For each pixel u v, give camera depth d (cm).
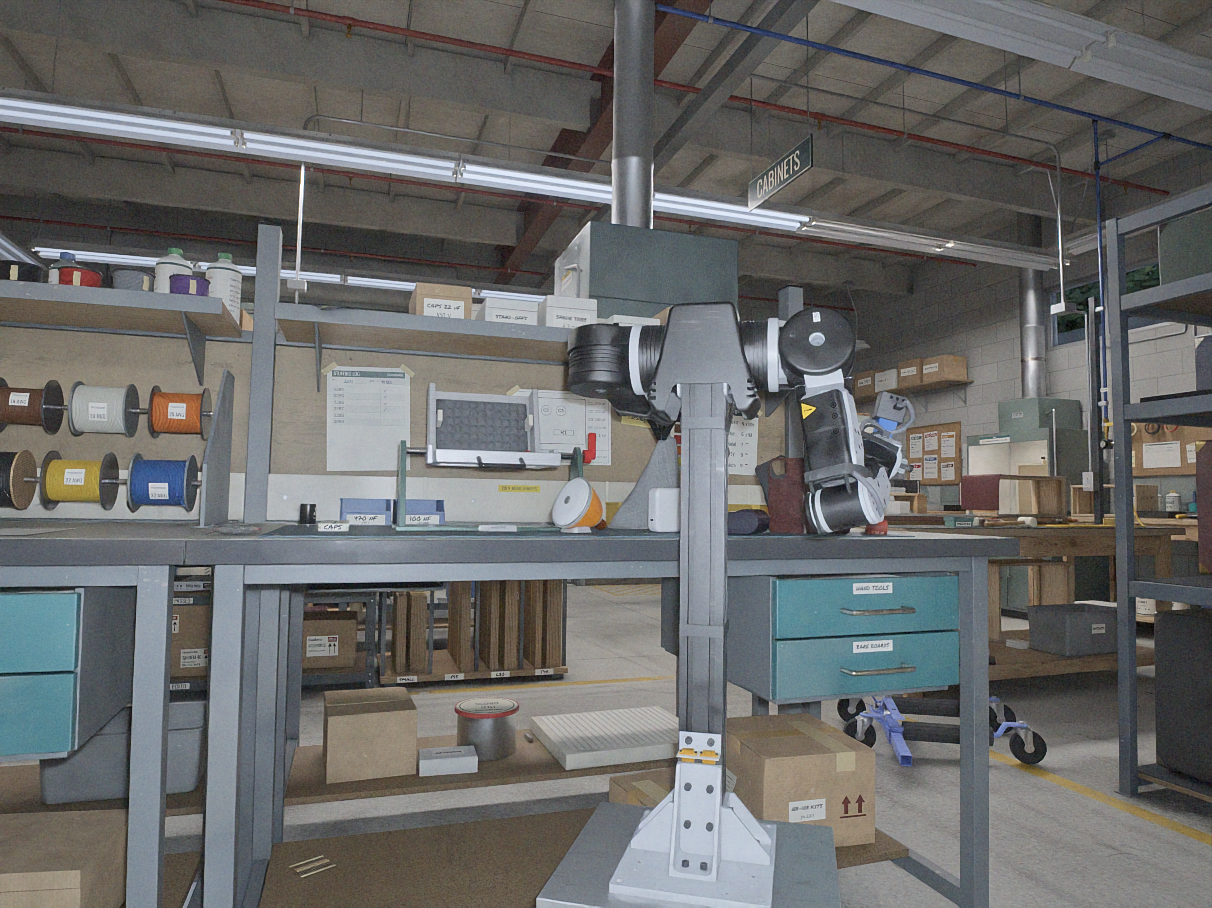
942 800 243.0
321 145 421.3
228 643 109.1
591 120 498.8
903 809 235.6
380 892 145.1
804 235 790.4
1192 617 239.2
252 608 175.4
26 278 147.3
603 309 233.9
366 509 176.5
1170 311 265.2
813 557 135.0
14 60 466.7
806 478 97.9
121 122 401.9
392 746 207.6
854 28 430.1
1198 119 532.8
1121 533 252.9
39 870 120.2
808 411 99.5
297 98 530.1
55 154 608.7
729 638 153.0
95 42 407.7
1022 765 276.2
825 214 528.5
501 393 199.2
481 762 219.8
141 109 394.5
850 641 141.2
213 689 108.2
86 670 105.9
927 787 254.3
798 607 138.0
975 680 151.9
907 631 145.6
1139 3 411.1
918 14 301.5
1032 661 387.9
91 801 184.1
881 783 257.9
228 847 107.6
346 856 159.6
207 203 643.9
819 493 97.3
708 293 245.9
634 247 238.4
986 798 151.3
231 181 651.0
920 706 320.8
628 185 267.9
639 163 268.5
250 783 173.1
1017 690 390.9
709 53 471.1
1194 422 266.2
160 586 106.7
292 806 230.7
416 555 113.1
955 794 248.1
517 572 123.8
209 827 107.0
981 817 150.7
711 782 100.6
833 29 444.0
